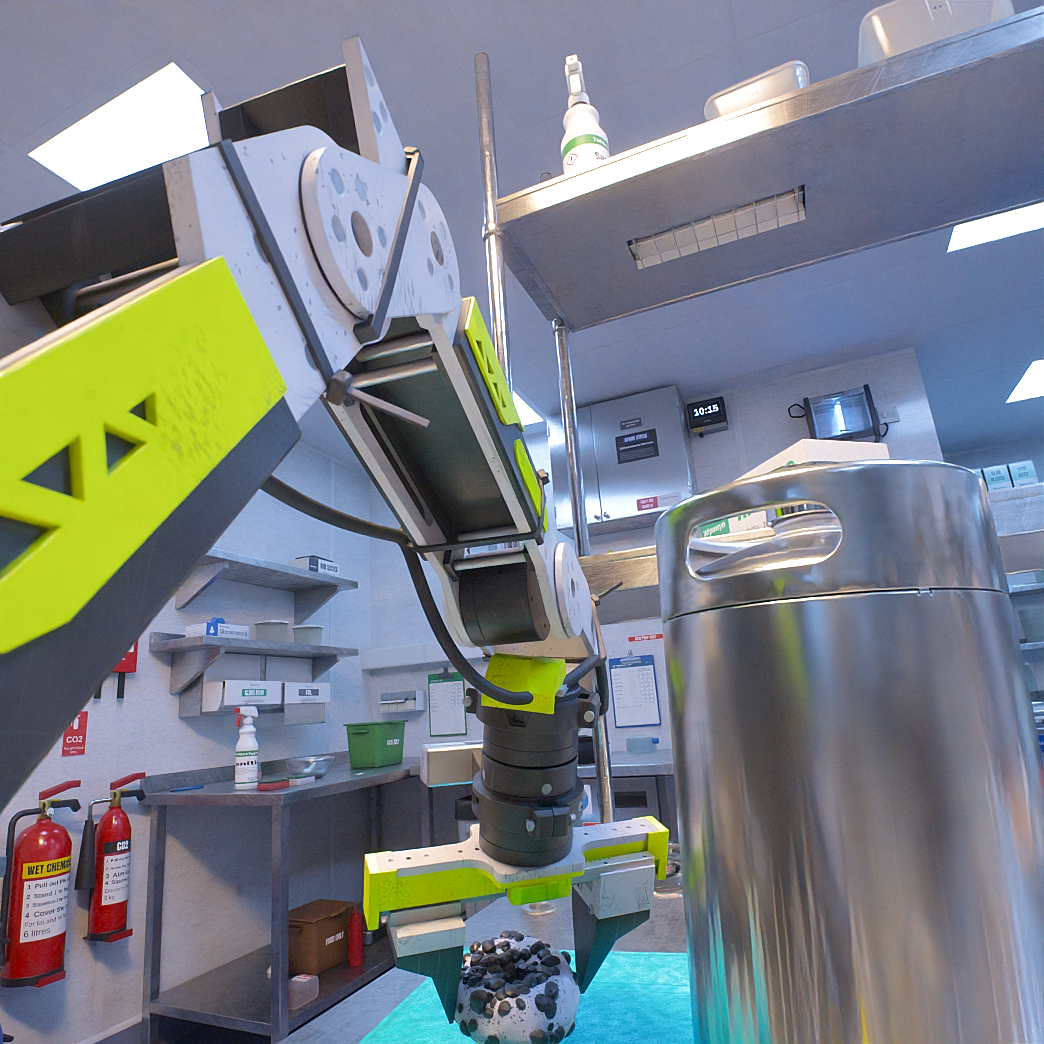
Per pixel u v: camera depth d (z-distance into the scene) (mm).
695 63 1582
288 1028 2014
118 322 92
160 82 1525
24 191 1794
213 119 215
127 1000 2200
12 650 72
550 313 1198
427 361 259
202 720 2705
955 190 929
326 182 159
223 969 2486
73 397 83
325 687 3083
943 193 934
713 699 242
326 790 2329
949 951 188
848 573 221
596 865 387
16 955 1808
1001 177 907
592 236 984
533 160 1846
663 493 3107
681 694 262
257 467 121
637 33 1500
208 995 2242
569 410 1168
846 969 195
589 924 396
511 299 2486
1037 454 4326
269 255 138
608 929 392
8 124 1585
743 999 215
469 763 450
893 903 194
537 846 362
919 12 1476
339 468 3875
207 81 1531
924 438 2935
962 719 206
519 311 2566
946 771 201
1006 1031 183
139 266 160
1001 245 2339
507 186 1936
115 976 2179
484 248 2197
